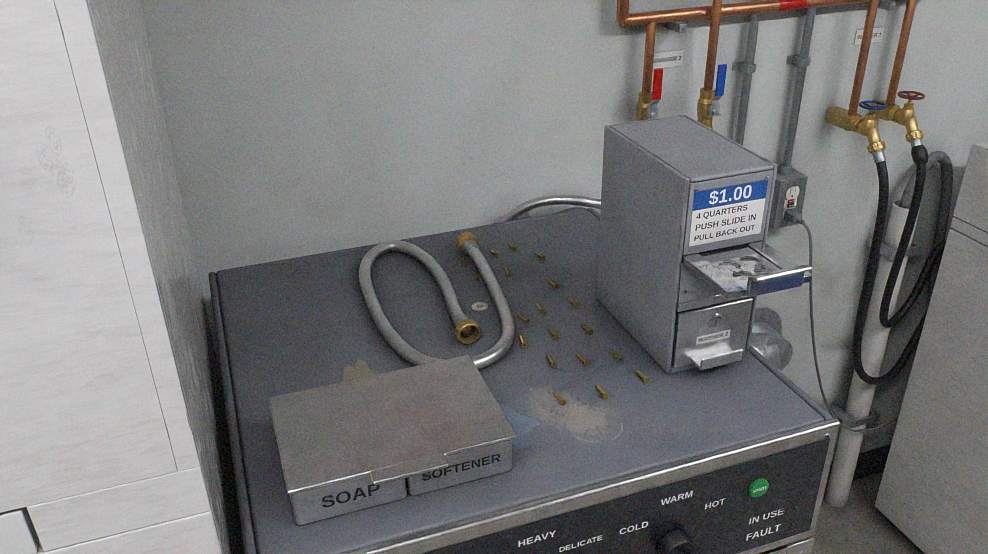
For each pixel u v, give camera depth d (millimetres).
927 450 2100
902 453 2185
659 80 1543
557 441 972
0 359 594
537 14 1486
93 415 638
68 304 593
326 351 1145
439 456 867
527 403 1036
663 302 1057
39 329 594
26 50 513
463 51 1471
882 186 1705
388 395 960
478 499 892
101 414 640
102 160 557
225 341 1178
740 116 1706
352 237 1560
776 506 1024
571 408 1024
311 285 1309
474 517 869
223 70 1349
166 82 1327
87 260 584
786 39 1690
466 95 1510
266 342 1168
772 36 1675
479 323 1201
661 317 1070
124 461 665
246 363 1123
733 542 1027
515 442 972
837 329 2141
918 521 2175
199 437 739
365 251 1408
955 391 1982
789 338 2095
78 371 618
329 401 952
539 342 1155
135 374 635
